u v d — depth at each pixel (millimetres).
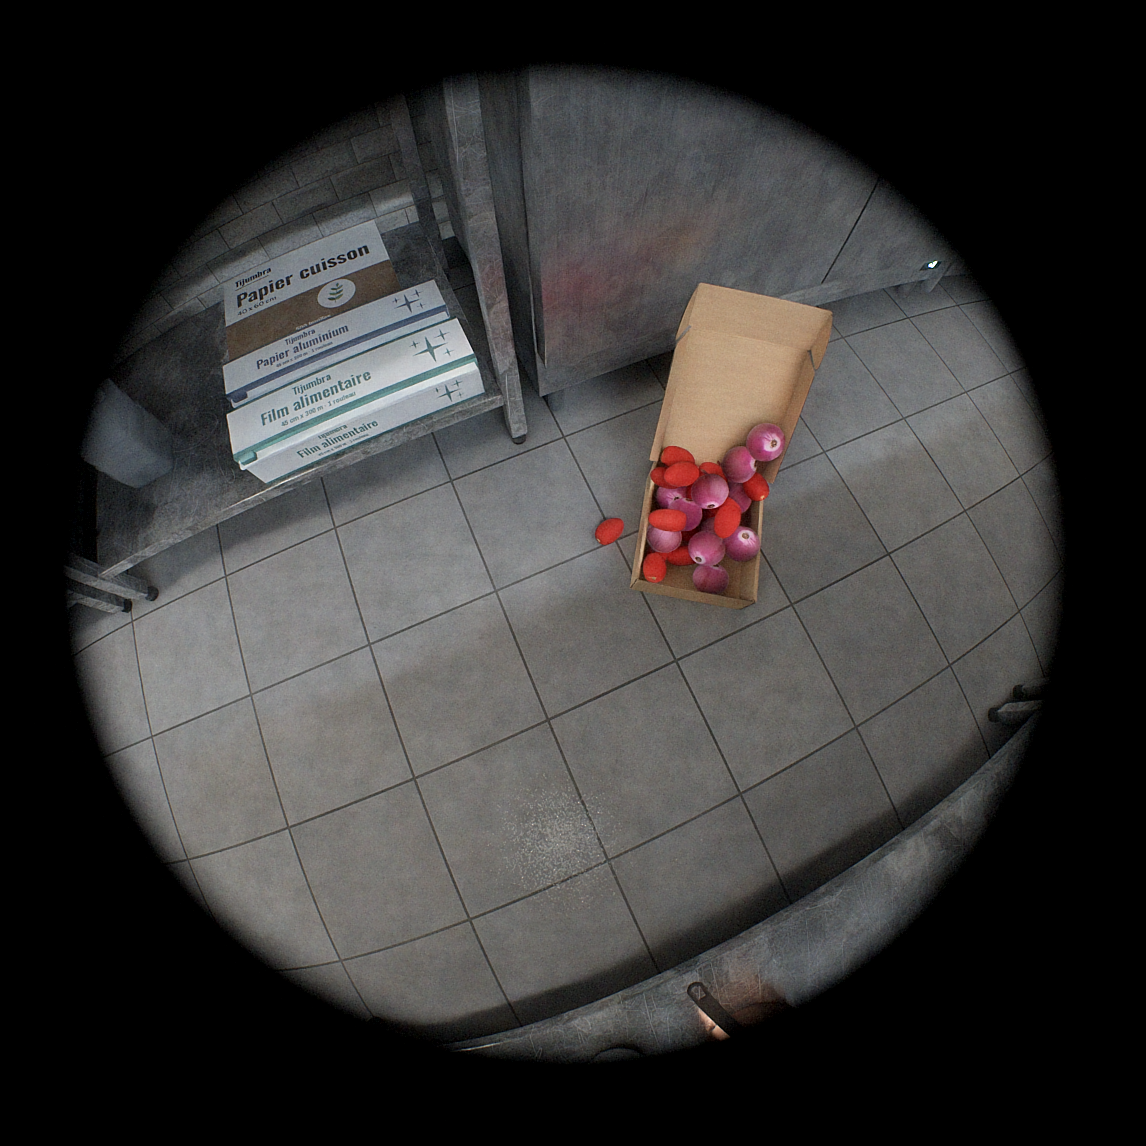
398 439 873
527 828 838
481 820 842
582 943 775
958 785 842
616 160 494
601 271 659
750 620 954
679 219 616
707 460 947
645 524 926
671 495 963
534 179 484
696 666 927
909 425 1100
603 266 651
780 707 901
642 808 848
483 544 1006
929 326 1210
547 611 961
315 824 835
